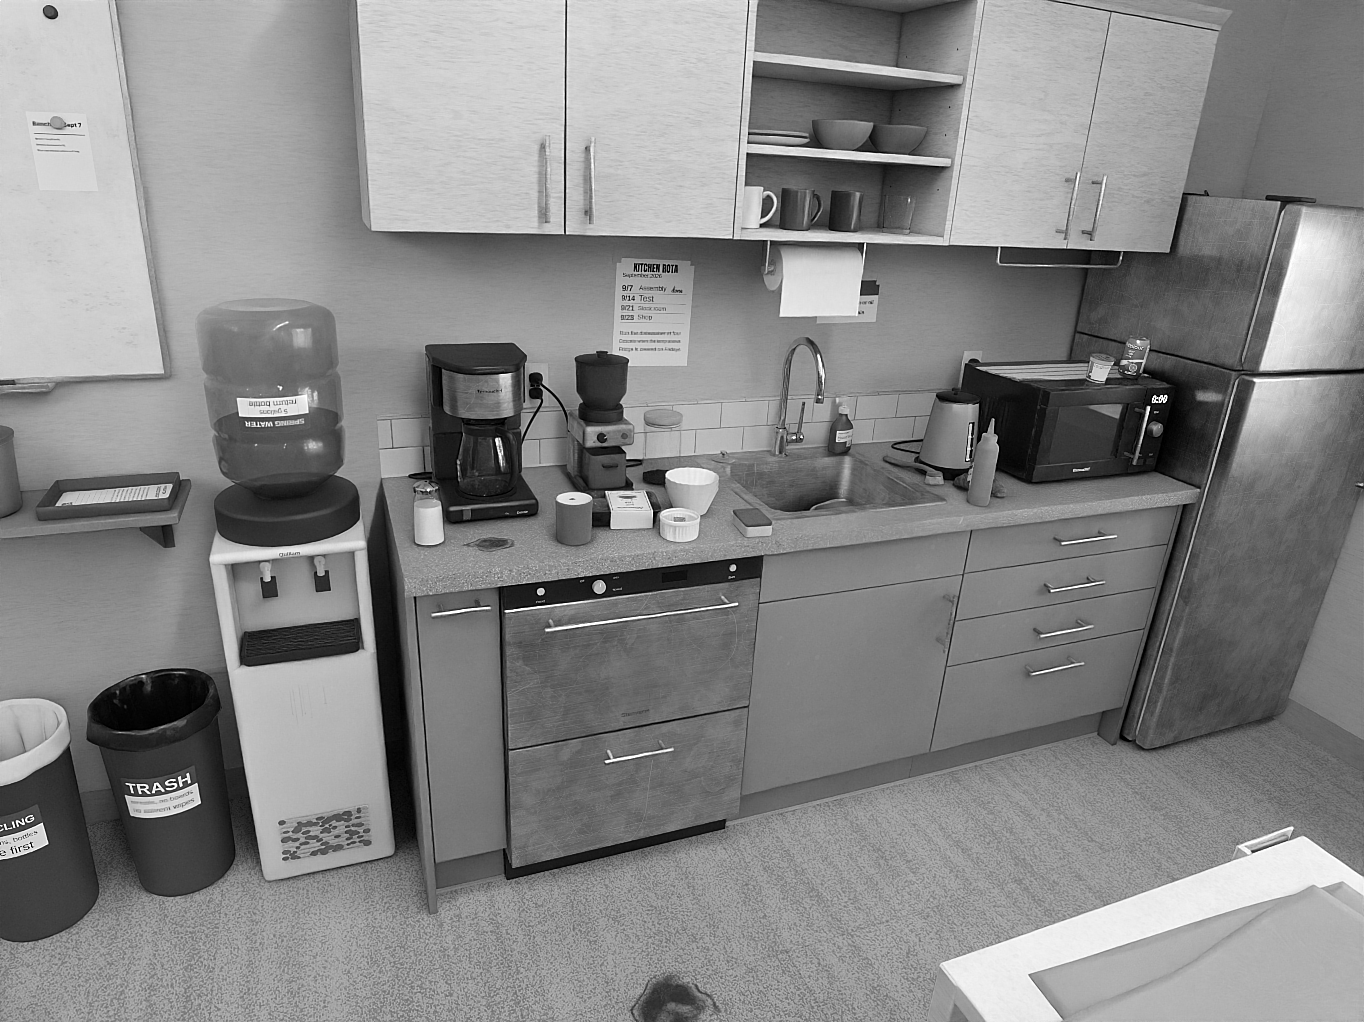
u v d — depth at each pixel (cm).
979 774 265.6
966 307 269.6
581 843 212.0
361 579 191.1
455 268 210.7
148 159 180.1
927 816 246.8
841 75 205.0
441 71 165.3
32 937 190.2
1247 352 231.1
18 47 164.6
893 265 254.8
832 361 258.9
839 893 218.4
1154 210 240.9
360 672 198.5
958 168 213.6
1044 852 235.2
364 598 193.0
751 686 216.2
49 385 184.4
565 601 185.9
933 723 246.0
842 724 232.7
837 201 215.5
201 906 203.5
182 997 180.9
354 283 203.6
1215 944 74.8
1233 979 71.2
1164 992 69.8
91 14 167.0
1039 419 234.8
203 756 198.5
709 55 182.3
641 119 182.0
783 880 221.7
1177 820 249.5
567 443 224.2
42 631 205.4
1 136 168.6
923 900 217.5
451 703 187.0
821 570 211.1
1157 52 222.6
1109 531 244.3
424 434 221.5
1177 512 252.4
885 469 247.6
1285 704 295.5
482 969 192.2
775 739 225.7
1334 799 261.1
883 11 223.0
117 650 213.4
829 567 211.7
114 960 188.1
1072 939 75.0
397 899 209.3
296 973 188.3
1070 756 276.1
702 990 190.2
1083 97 219.4
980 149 213.9
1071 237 233.7
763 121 222.1
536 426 231.7
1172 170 238.2
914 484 236.3
